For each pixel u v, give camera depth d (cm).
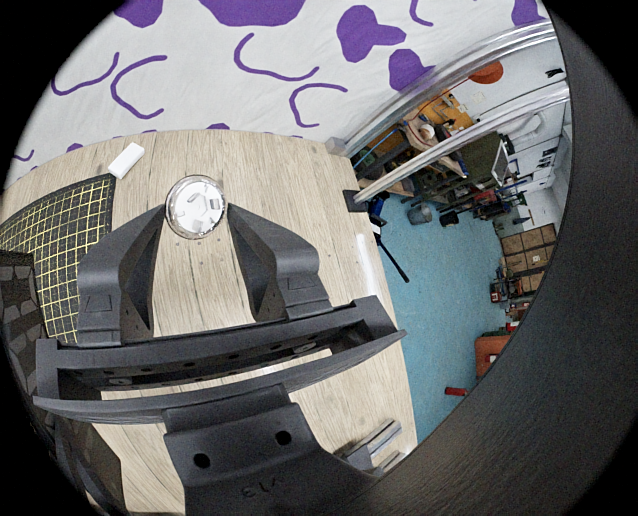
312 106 35.9
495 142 148.7
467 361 285.0
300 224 41.7
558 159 230.4
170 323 24.6
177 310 25.7
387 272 196.1
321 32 17.7
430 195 227.3
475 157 172.1
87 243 16.7
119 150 20.4
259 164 38.5
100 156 17.6
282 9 11.8
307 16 14.1
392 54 23.5
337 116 40.9
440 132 137.1
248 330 6.2
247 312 32.3
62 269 12.7
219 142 33.7
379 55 23.8
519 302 622.9
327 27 16.8
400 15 14.0
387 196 172.8
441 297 254.1
